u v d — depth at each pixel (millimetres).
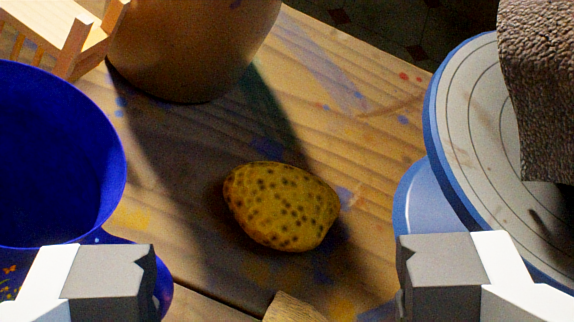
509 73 498
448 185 522
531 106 498
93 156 454
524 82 494
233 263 566
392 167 654
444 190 526
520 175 539
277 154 626
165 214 570
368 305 582
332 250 596
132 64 599
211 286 553
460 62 577
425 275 122
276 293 557
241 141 621
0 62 435
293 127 644
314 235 569
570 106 480
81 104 449
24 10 545
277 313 546
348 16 1889
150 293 131
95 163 454
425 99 562
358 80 691
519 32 492
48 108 455
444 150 530
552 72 482
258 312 554
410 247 129
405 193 629
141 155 588
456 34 1970
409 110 691
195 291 551
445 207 623
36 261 128
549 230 522
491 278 120
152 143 596
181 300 541
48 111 457
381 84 697
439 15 1987
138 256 128
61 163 486
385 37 1891
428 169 645
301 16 709
